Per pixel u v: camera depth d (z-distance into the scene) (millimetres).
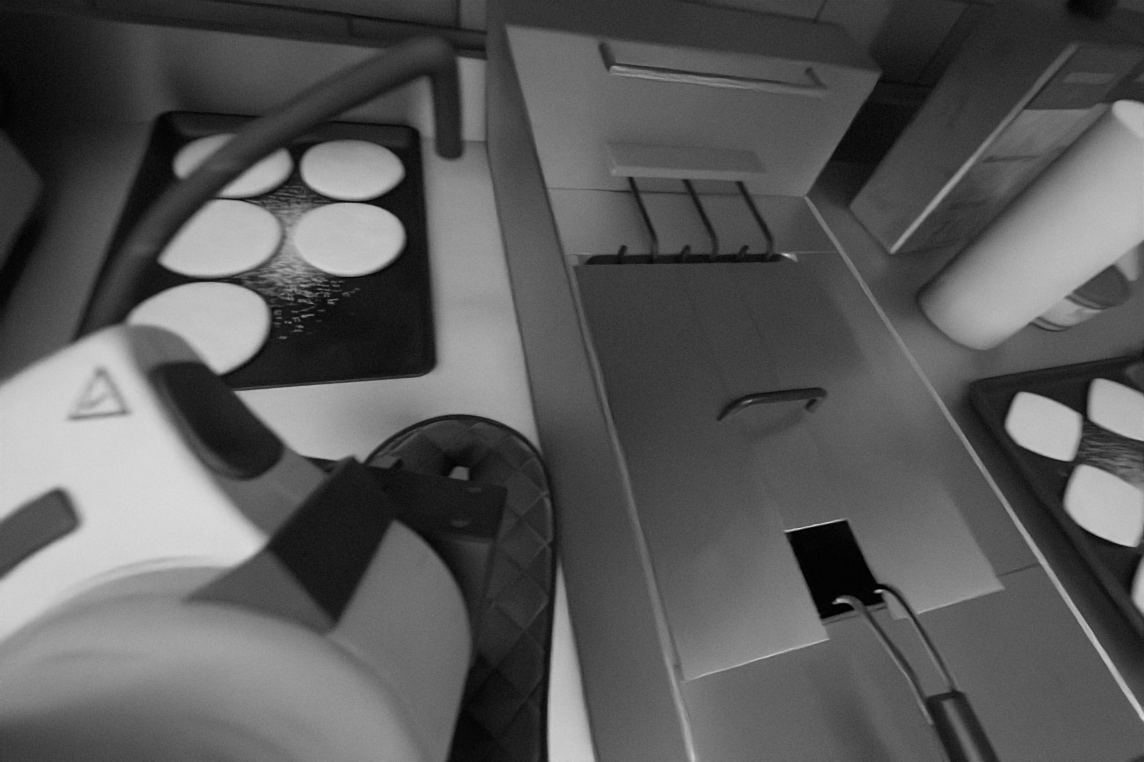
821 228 635
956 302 547
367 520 117
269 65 473
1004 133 499
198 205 113
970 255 532
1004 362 567
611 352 449
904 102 683
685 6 519
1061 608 409
